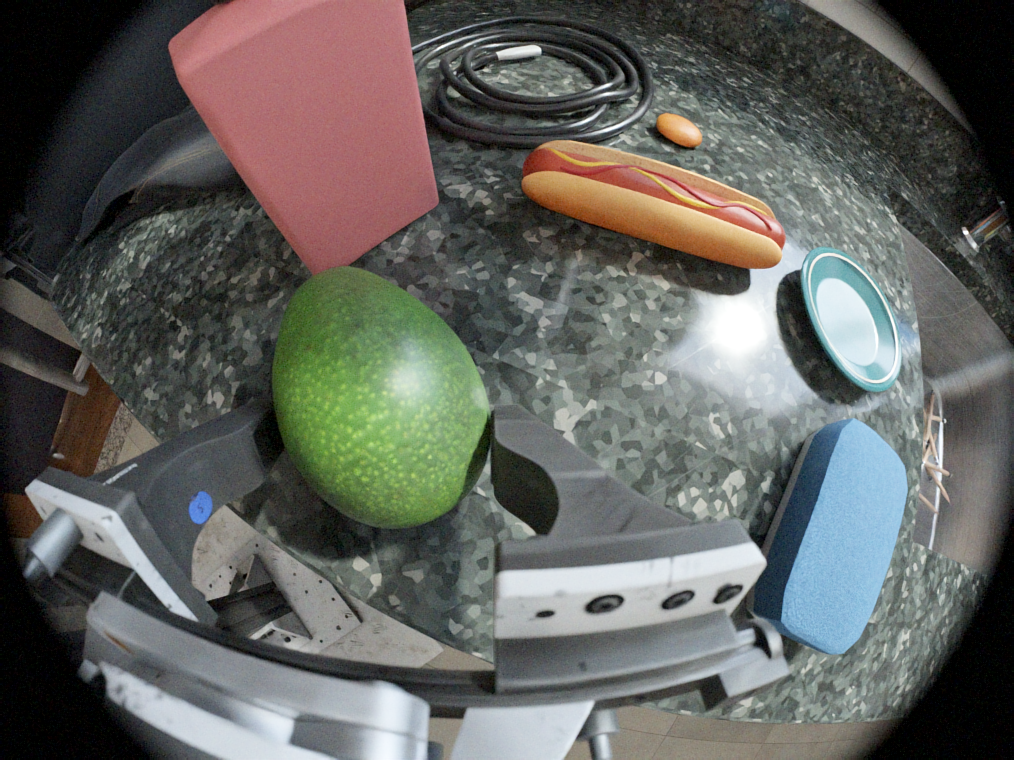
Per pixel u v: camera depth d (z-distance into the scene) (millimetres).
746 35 268
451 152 206
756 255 159
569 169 163
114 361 161
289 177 114
